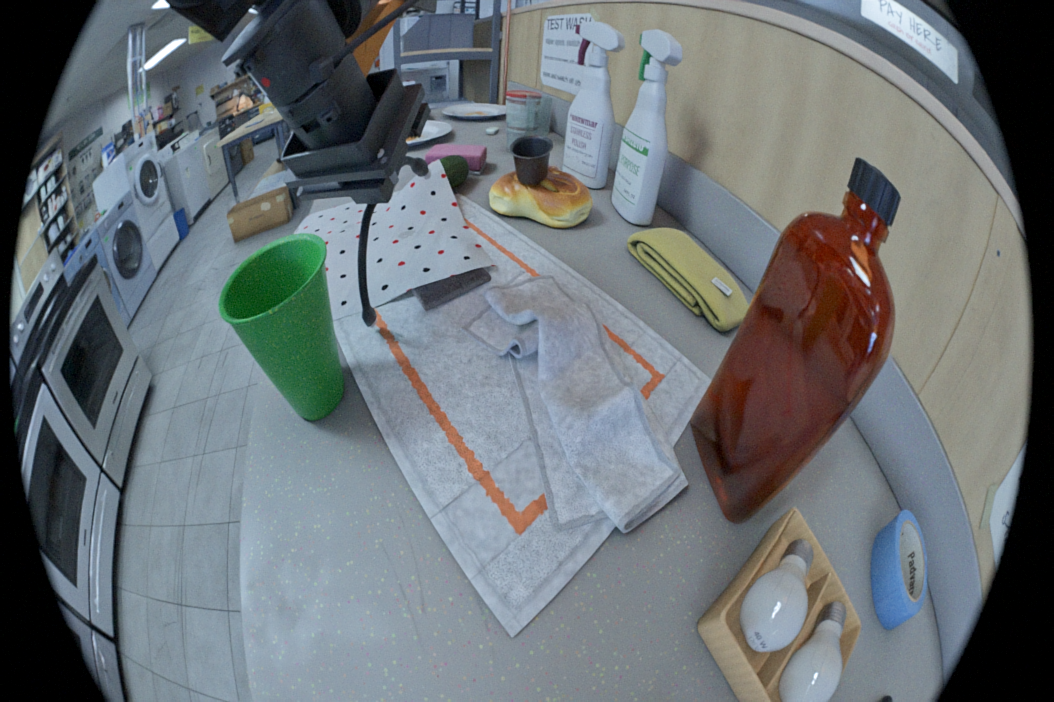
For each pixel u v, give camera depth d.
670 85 0.457
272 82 0.108
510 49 1.051
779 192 0.326
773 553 0.164
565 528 0.184
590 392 0.245
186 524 0.744
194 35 1.625
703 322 0.333
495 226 0.425
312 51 0.110
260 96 5.067
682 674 0.124
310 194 0.199
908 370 0.170
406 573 0.161
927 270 0.130
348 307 0.300
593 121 0.486
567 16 0.665
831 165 0.236
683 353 0.298
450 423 0.229
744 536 0.179
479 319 0.300
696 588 0.159
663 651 0.136
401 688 0.117
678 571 0.168
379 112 0.163
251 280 0.177
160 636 0.355
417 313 0.302
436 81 3.488
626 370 0.269
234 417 1.144
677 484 0.198
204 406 1.136
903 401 0.168
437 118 0.925
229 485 0.934
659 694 0.118
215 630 0.540
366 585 0.152
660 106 0.373
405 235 0.379
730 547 0.175
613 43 0.401
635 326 0.314
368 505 0.185
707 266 0.359
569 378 0.256
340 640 0.126
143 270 1.594
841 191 0.232
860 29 1.093
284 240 0.189
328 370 0.204
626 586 0.164
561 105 0.781
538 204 0.424
